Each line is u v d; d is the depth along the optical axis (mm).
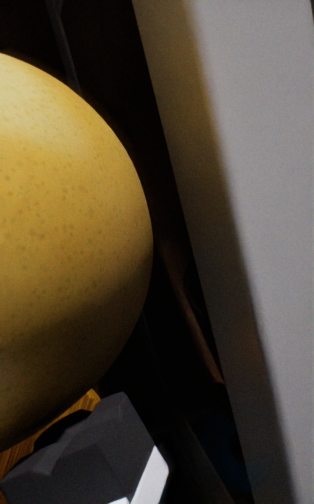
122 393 78
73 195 71
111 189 79
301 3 101
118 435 68
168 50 114
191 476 342
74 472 64
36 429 81
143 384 406
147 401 410
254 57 101
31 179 66
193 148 118
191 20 97
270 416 125
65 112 79
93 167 77
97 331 77
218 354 158
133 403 407
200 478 298
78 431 76
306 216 111
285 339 116
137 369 402
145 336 352
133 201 86
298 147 107
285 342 117
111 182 80
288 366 118
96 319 75
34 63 336
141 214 89
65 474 65
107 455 64
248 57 100
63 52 302
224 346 147
